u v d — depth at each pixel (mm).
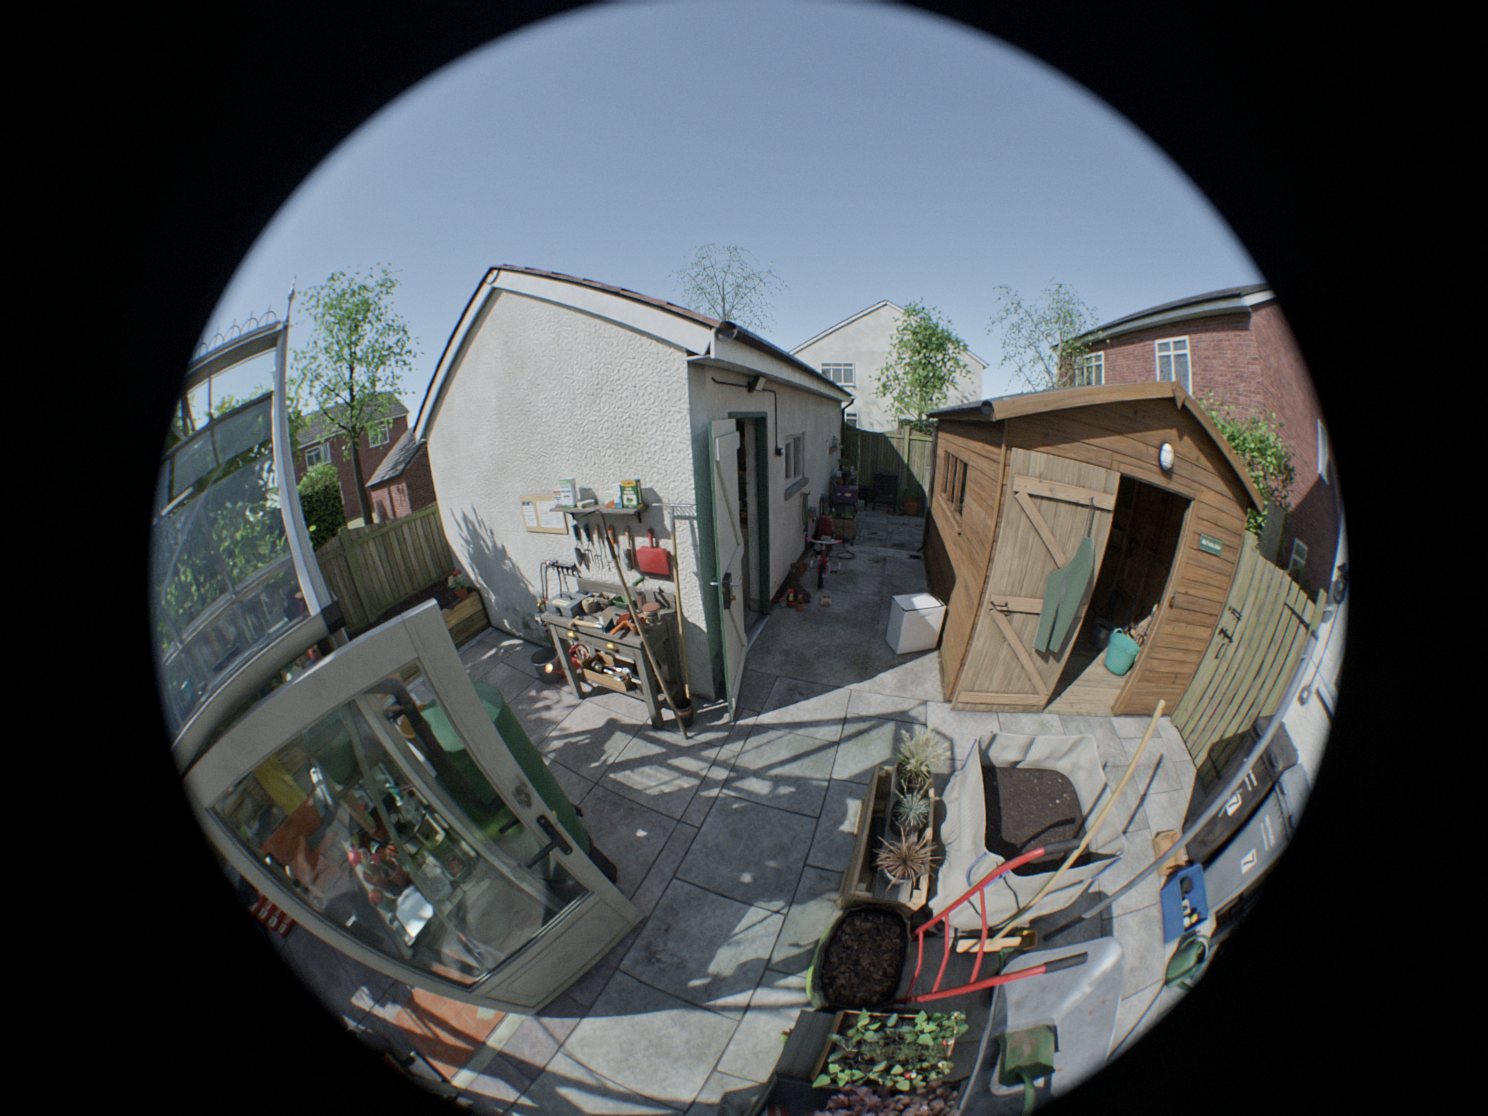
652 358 1782
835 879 1435
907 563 4973
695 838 1699
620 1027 677
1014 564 1875
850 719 2481
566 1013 678
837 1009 675
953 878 1031
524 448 2385
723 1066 537
